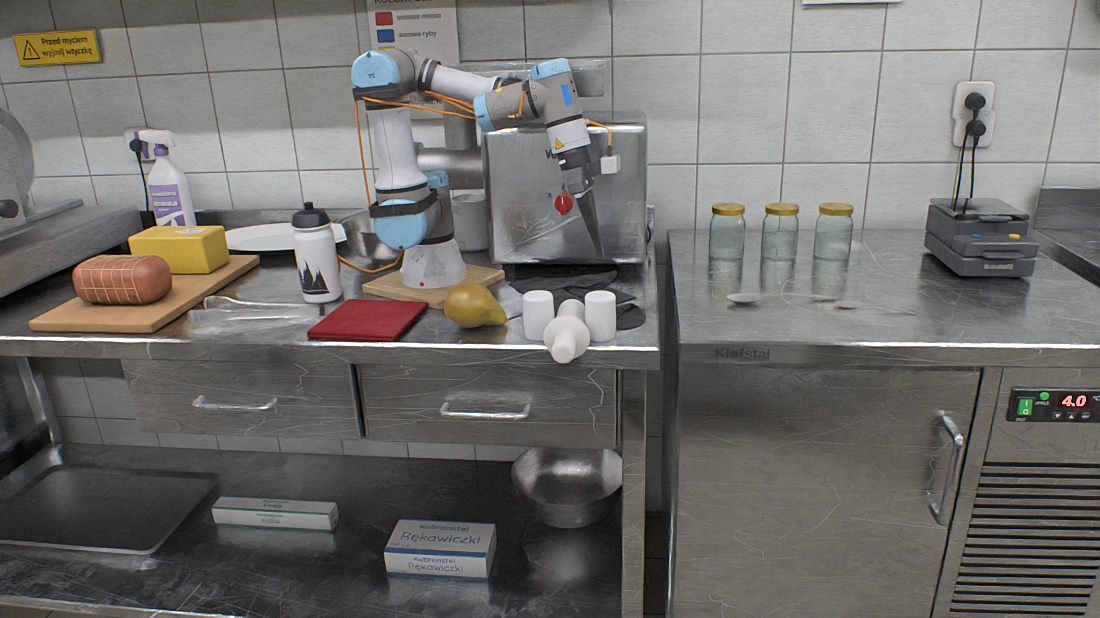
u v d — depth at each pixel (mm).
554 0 1659
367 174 1859
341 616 1516
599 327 1169
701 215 1799
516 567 1640
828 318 1234
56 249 1559
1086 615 1291
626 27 1662
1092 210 1652
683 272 1482
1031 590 1285
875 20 1596
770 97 1681
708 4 1625
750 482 1263
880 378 1166
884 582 1308
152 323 1275
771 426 1219
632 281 1442
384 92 1168
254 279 1540
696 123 1722
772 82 1669
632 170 1391
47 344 1282
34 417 2148
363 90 1170
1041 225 1678
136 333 1282
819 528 1281
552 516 1680
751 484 1264
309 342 1220
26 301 1464
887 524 1263
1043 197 1655
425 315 1313
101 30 1801
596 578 1599
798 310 1272
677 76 1688
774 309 1281
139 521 1815
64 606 1574
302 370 1264
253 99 1822
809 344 1149
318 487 1953
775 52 1645
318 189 1889
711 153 1743
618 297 1356
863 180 1724
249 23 1754
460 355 1193
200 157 1894
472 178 1502
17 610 1819
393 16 1698
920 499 1238
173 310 1333
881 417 1191
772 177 1746
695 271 1485
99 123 1891
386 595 1570
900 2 1577
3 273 1423
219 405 1269
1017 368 1138
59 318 1309
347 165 1856
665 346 1805
